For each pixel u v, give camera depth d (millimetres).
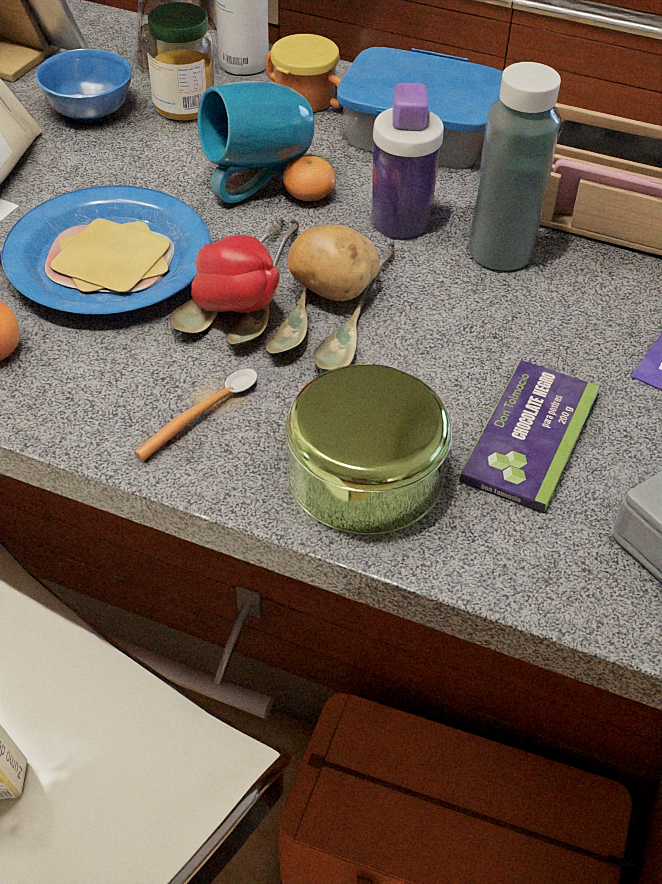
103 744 982
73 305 1048
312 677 1648
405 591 863
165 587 1633
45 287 1081
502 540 896
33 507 1621
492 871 1382
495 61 2693
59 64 1313
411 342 1055
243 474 937
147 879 870
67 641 1058
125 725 994
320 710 1721
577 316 1087
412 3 2673
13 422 970
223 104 1185
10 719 1003
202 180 1228
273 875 1600
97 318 1067
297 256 1055
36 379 1008
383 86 1249
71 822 934
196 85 1273
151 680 1060
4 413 978
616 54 2563
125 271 1097
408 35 2735
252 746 999
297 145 1170
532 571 876
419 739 1502
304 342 1051
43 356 1029
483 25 2641
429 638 1450
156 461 944
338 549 885
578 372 1033
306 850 1416
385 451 860
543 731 1500
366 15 2742
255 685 1748
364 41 2794
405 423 881
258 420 980
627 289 1118
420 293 1105
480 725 1554
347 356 1034
